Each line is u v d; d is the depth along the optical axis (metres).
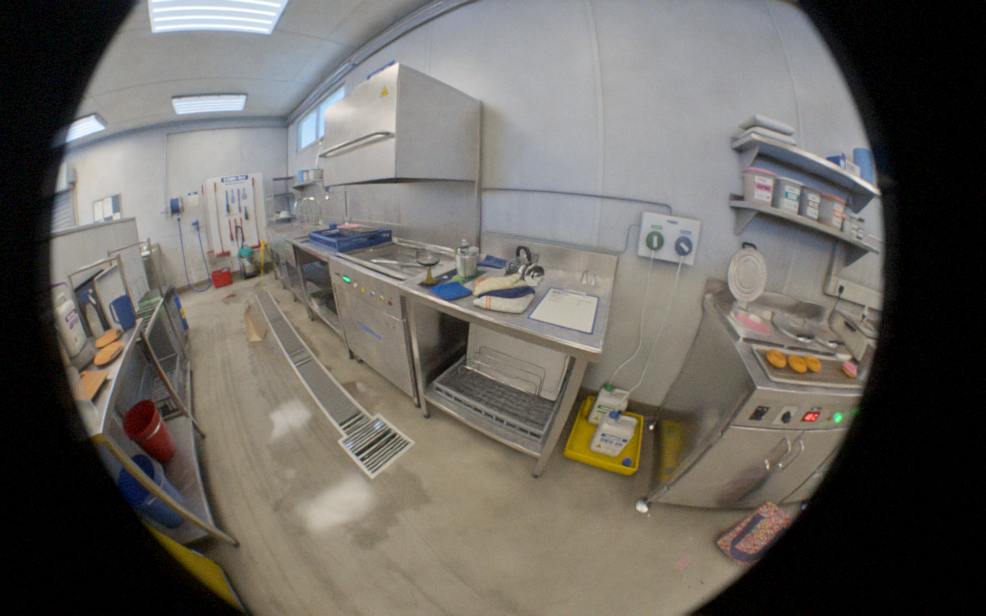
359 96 0.971
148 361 0.758
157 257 1.762
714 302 0.780
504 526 0.636
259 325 1.833
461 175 1.286
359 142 1.030
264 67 1.627
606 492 0.712
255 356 1.542
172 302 1.229
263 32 1.009
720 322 0.622
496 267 1.296
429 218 1.739
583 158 1.105
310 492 0.668
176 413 0.595
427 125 1.008
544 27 0.974
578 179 1.150
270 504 0.510
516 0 0.985
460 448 1.082
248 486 0.539
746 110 0.502
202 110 1.731
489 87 1.288
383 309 1.173
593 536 0.504
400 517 0.661
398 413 1.300
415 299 0.983
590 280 1.119
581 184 1.147
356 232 1.805
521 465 0.962
